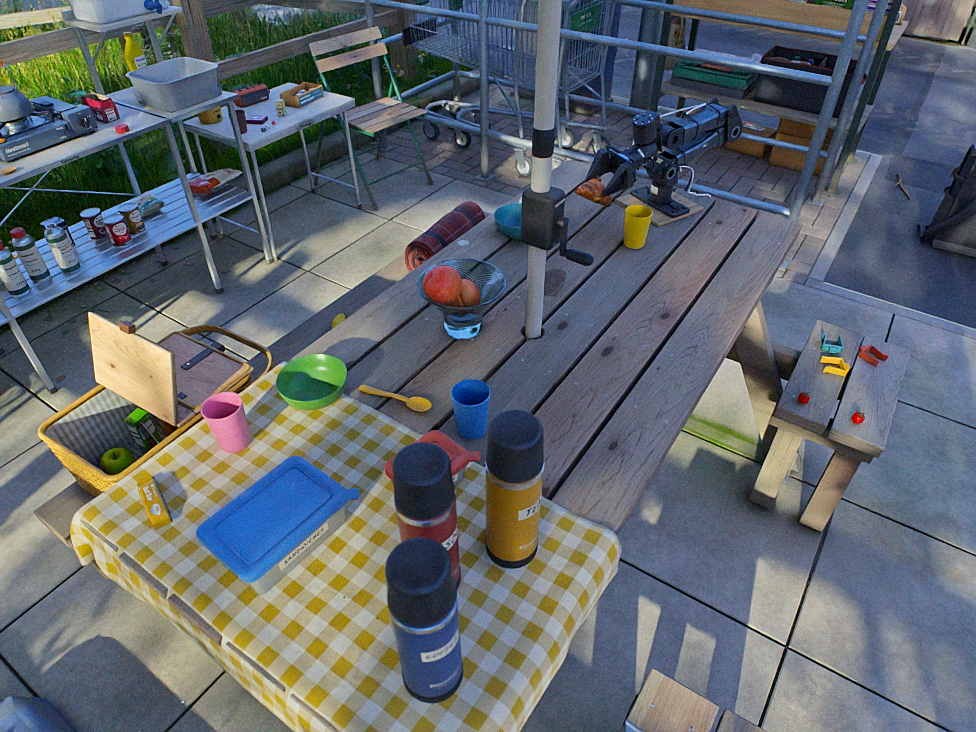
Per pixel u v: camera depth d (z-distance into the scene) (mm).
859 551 1930
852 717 1571
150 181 3256
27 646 1702
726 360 2595
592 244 1816
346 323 1542
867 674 1651
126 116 2445
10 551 1922
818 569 1885
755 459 2205
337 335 1507
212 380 1522
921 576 1863
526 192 1275
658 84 3924
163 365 1353
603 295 1629
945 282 3023
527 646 948
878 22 2995
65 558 1907
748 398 2429
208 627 972
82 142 2258
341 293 2944
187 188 2611
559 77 3354
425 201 3618
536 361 1438
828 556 1918
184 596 1008
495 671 922
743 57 5727
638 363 1433
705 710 1165
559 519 1121
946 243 3206
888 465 2181
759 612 1785
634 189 2027
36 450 2230
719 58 2753
